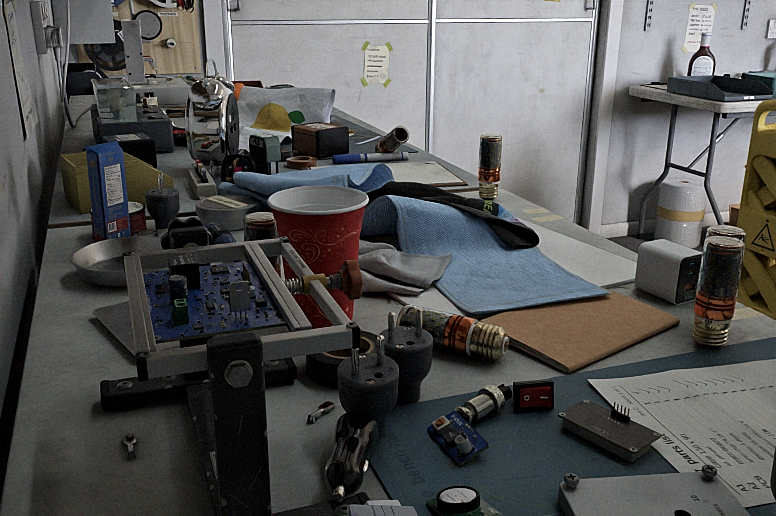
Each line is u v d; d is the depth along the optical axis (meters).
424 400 0.526
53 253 0.813
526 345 0.590
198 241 0.495
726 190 3.973
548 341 0.596
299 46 3.010
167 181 1.002
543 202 3.678
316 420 0.500
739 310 0.677
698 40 3.619
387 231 0.839
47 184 1.235
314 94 1.487
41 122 1.259
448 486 0.431
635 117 3.634
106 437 0.480
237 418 0.347
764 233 2.742
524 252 0.805
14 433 0.484
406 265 0.767
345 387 0.453
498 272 0.745
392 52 3.147
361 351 0.578
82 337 0.617
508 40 3.350
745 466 0.450
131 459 0.458
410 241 0.799
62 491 0.428
